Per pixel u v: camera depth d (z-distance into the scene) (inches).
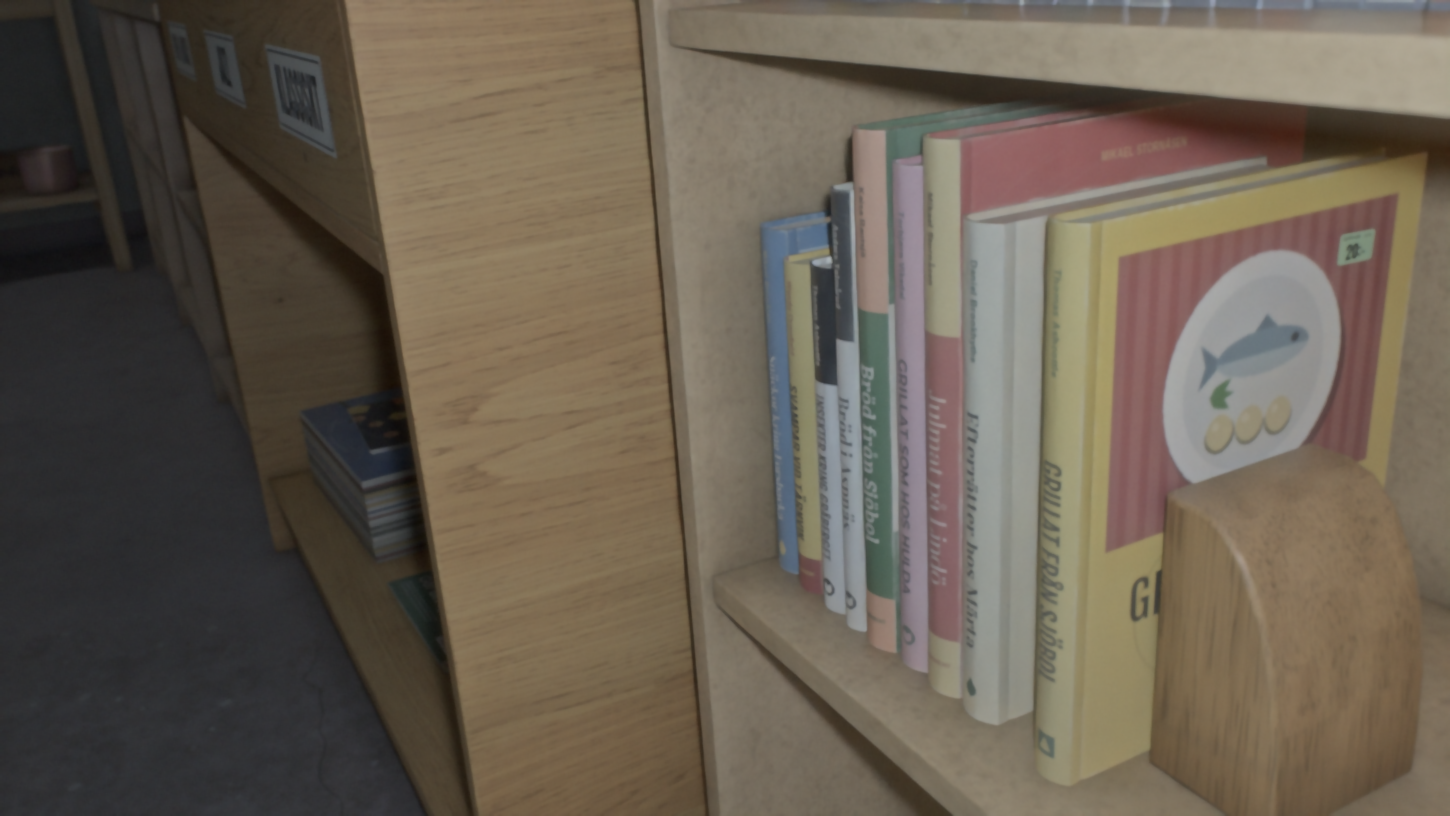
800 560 27.87
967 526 21.91
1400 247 21.23
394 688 49.78
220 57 44.89
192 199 88.67
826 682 24.81
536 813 33.29
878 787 33.57
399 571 59.28
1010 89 29.10
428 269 27.76
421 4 26.11
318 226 68.57
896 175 21.50
